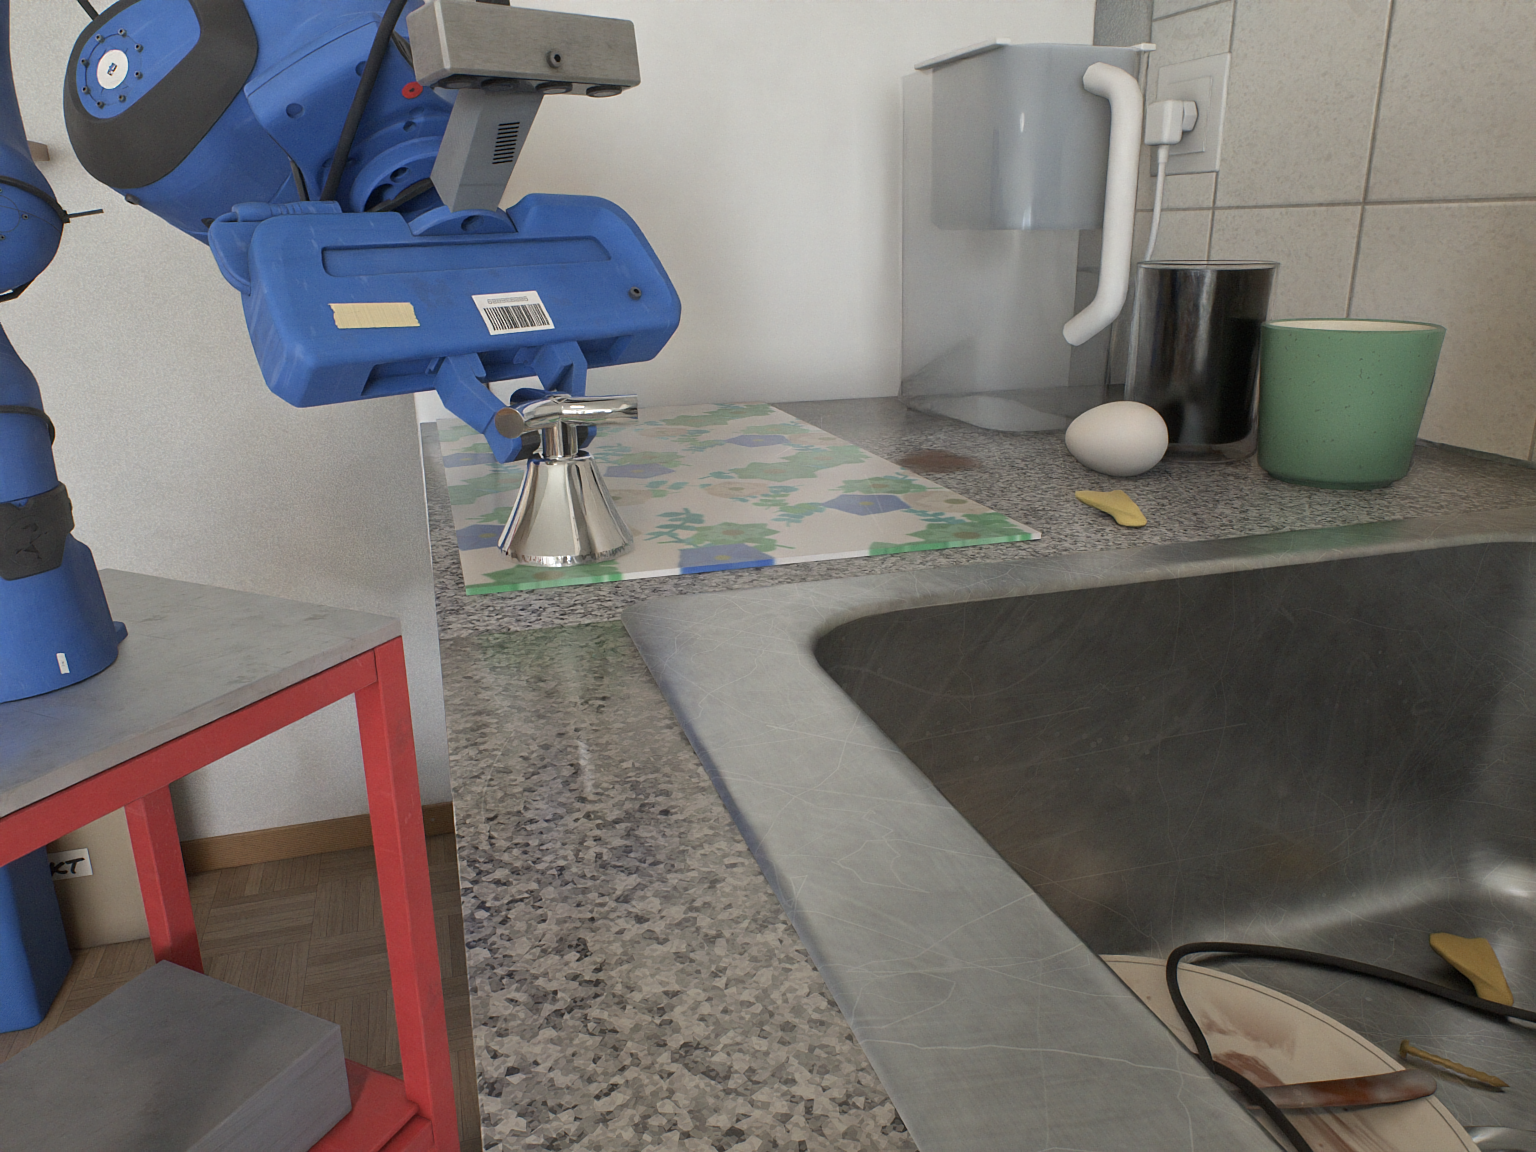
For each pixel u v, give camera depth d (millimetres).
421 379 487
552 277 516
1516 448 650
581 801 280
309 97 443
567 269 524
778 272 900
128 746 740
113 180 519
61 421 1645
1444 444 703
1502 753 534
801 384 933
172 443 1697
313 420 1748
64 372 1628
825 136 880
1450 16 664
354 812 1949
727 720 321
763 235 888
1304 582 481
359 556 1828
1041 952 217
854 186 899
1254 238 834
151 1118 942
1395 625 503
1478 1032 459
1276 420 607
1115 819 483
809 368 931
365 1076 1126
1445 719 528
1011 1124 176
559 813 274
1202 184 883
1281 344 594
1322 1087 405
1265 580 475
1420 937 519
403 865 1004
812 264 906
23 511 789
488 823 270
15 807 676
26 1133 928
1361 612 495
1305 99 775
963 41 892
